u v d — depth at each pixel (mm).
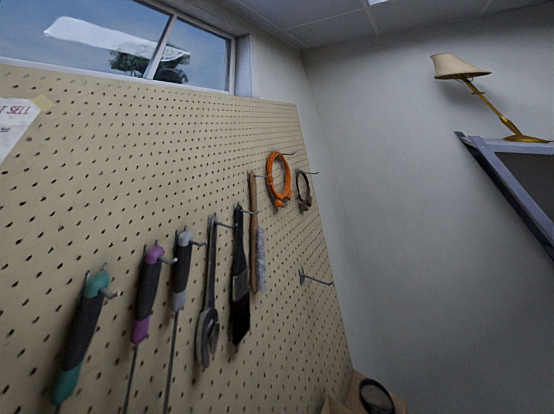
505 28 1122
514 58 1027
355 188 1065
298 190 735
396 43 1409
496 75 1026
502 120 810
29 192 288
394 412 468
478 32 1181
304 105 1307
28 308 244
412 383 681
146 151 430
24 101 328
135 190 382
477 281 726
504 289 691
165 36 792
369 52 1480
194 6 904
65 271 278
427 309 747
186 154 495
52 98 357
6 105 312
